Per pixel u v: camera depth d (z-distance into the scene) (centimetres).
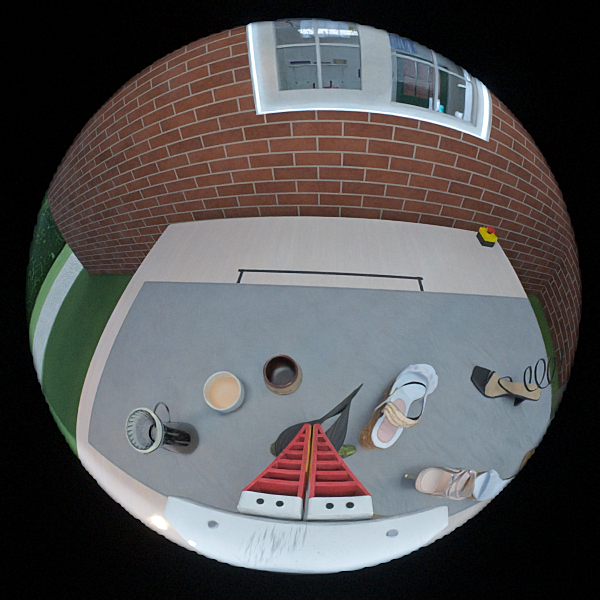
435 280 66.6
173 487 34.1
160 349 57.0
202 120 78.8
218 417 45.8
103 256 165.2
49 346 131.8
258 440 42.7
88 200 111.5
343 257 74.7
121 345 57.9
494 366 46.9
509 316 55.4
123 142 81.2
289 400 48.1
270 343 57.2
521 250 108.4
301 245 79.6
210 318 62.8
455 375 47.5
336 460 12.3
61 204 108.0
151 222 131.4
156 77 52.3
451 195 95.4
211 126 81.8
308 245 79.3
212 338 58.8
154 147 87.8
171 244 87.3
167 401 47.8
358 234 81.9
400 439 40.5
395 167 91.0
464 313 58.1
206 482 36.1
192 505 7.5
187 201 117.6
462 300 61.0
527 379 41.8
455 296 62.1
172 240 89.1
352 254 75.4
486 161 74.1
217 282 71.4
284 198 113.2
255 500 8.8
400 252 75.0
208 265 76.8
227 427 44.4
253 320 61.7
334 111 74.4
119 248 154.8
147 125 76.2
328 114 75.8
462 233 81.5
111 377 51.0
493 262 70.5
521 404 38.0
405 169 90.7
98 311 157.1
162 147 88.5
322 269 71.9
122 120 68.7
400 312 60.2
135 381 50.8
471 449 35.4
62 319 154.0
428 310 59.9
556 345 100.7
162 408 46.6
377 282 67.4
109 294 169.0
